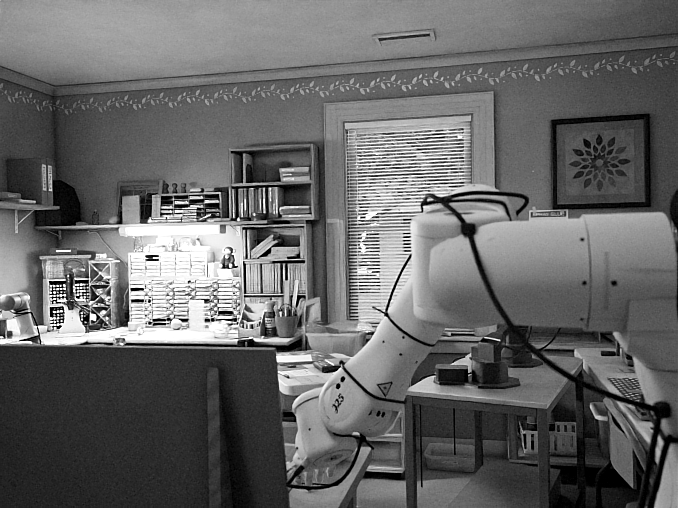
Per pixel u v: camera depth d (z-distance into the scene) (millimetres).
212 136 4271
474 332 3922
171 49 3684
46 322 4199
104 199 4455
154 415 966
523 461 3389
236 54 3796
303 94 4128
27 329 3083
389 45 3625
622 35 3604
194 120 4298
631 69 3697
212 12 3118
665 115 3662
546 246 540
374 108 4012
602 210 3742
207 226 4029
